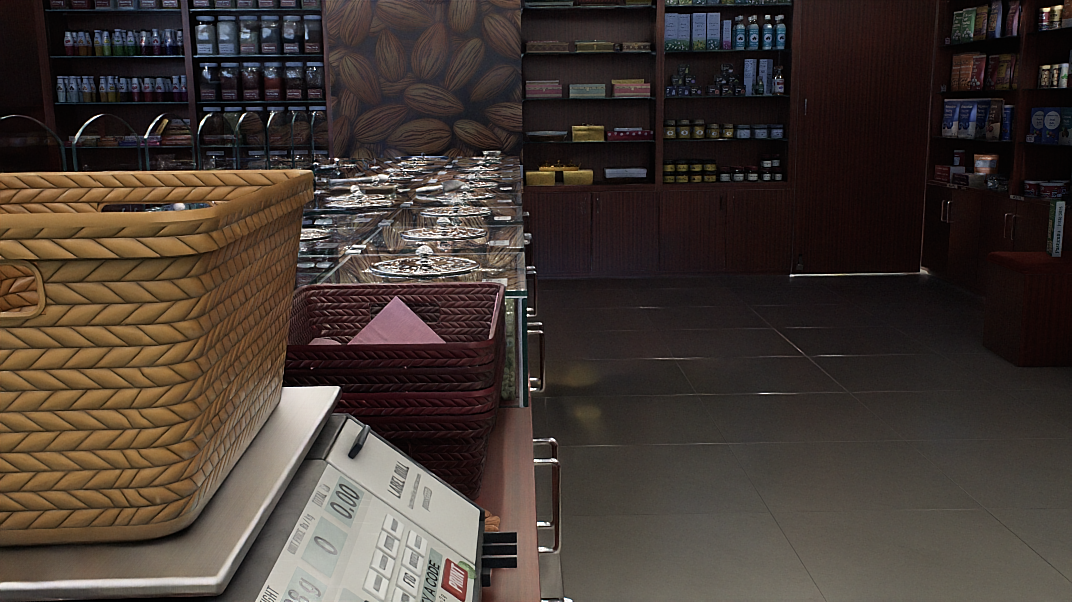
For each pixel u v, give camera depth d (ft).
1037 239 18.091
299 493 2.307
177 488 1.861
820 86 22.517
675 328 17.936
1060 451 11.464
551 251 23.053
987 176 21.600
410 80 22.209
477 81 22.242
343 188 9.429
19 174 2.739
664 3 22.123
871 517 9.690
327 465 2.513
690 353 16.122
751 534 9.332
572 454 11.517
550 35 23.303
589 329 17.940
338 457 2.601
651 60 23.156
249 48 22.204
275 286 2.440
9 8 20.870
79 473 1.813
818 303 20.014
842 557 8.847
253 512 2.005
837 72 22.470
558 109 23.607
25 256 1.661
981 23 20.489
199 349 1.813
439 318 4.336
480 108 22.348
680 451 11.575
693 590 8.273
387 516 2.467
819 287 21.744
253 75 22.330
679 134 22.853
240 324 2.108
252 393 2.327
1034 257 15.132
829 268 23.260
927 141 22.785
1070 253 15.519
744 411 13.052
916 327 17.787
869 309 19.375
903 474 10.796
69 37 22.132
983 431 12.173
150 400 1.777
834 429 12.297
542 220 22.921
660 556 8.897
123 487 1.826
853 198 22.981
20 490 1.818
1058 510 9.828
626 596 8.184
